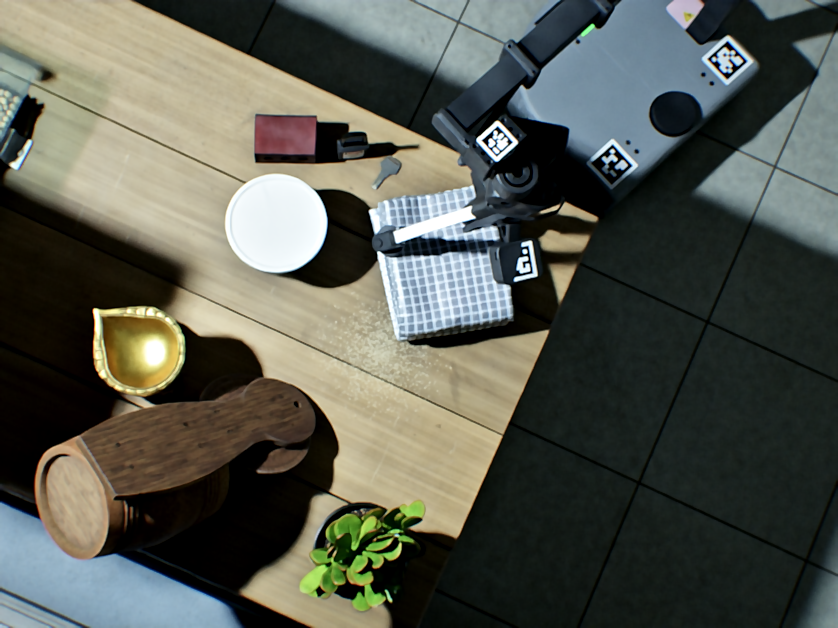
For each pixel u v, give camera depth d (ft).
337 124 6.489
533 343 6.401
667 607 8.424
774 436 8.621
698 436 8.589
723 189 8.832
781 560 8.512
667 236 8.762
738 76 8.392
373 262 6.405
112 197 6.367
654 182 8.808
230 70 6.491
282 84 6.499
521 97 8.314
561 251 6.473
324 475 6.247
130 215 6.361
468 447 6.309
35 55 6.438
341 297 6.371
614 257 8.719
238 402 6.040
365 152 6.398
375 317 6.368
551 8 8.551
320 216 6.138
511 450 8.498
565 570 8.414
